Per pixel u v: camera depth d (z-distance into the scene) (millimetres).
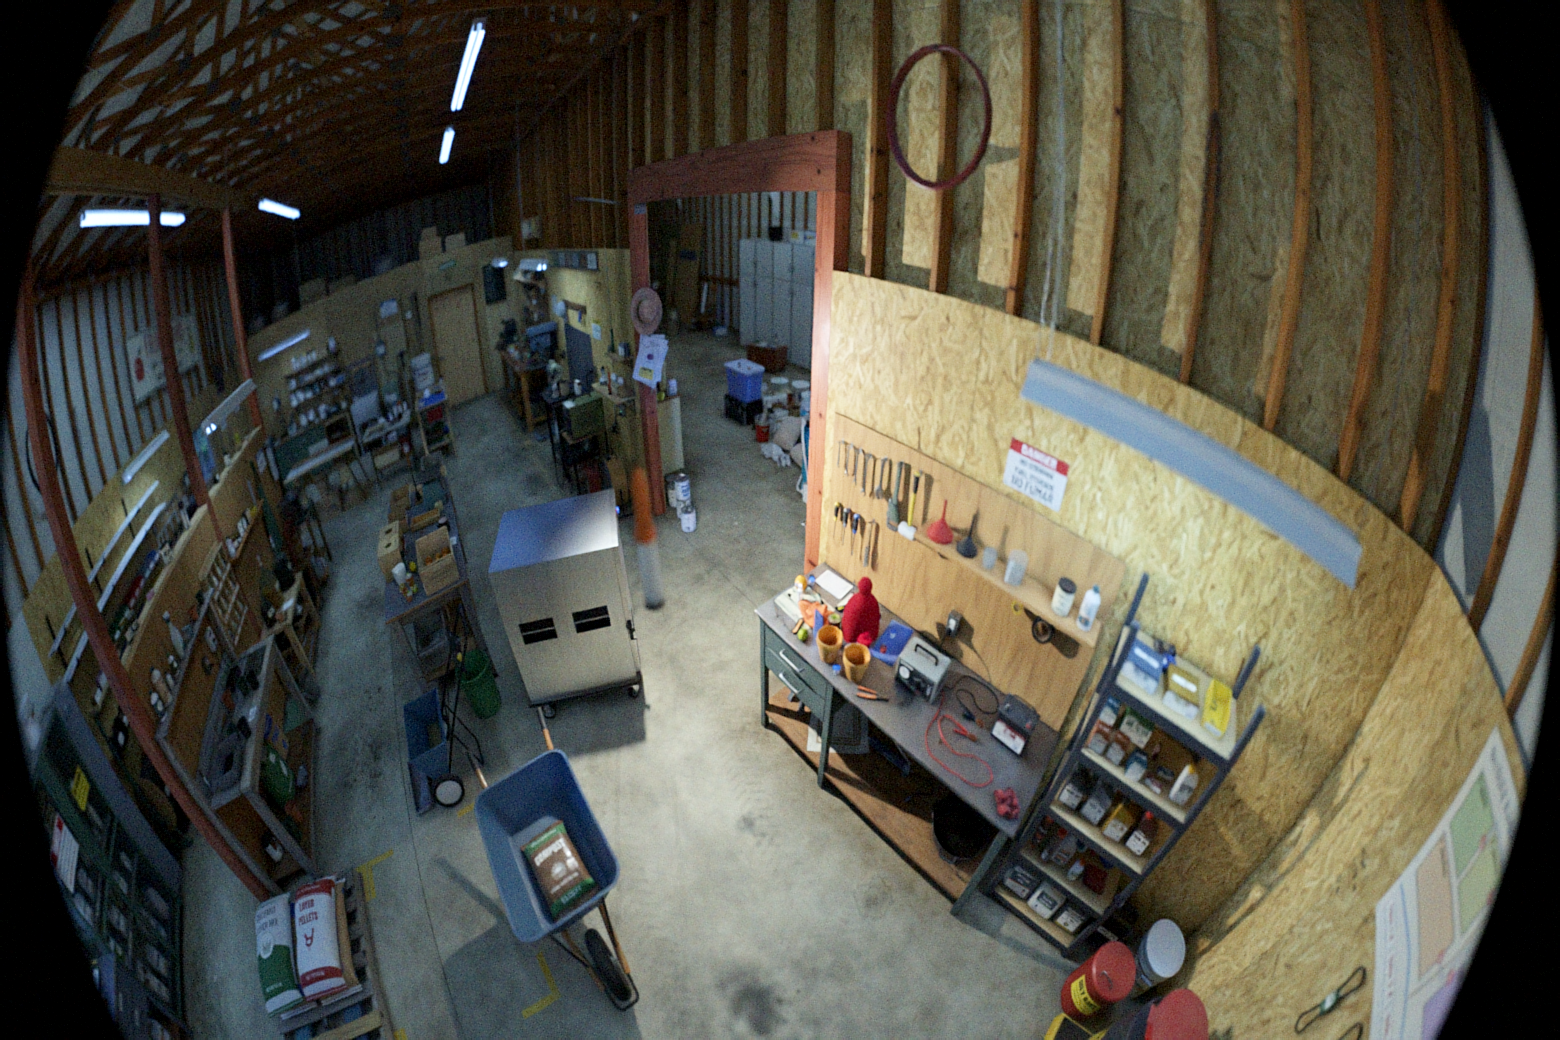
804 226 9432
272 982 747
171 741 751
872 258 2257
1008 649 2188
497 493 5667
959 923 2097
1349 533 566
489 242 7866
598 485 5424
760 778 2911
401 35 1993
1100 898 1638
